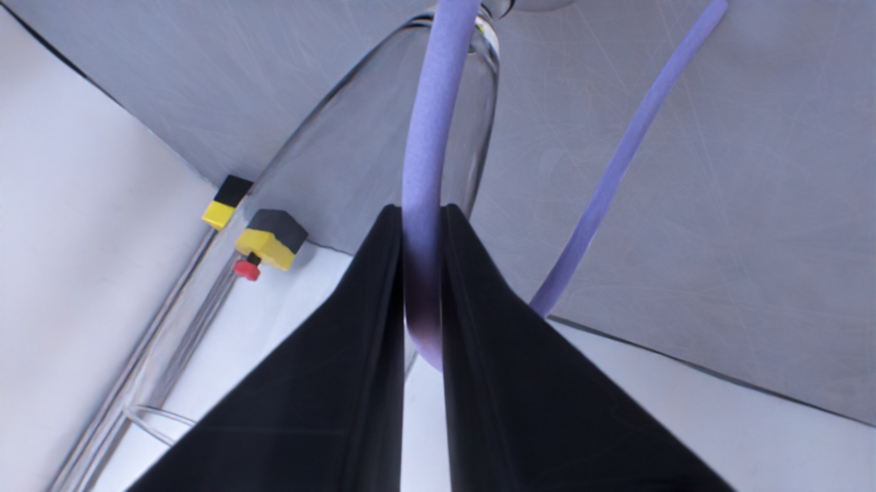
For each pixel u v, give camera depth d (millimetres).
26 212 546
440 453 568
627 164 177
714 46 209
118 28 422
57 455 647
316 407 54
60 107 551
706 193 290
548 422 52
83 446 651
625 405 54
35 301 572
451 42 81
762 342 422
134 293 675
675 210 317
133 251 660
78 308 620
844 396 445
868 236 266
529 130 309
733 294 375
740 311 392
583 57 243
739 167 262
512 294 71
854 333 351
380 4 270
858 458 470
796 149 237
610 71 244
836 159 232
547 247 438
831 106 210
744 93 223
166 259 698
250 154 547
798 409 502
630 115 263
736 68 214
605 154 298
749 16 193
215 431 51
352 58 322
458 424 74
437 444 572
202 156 624
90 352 649
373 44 301
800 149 236
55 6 436
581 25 228
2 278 542
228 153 574
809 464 482
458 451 76
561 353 60
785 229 288
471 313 67
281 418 52
